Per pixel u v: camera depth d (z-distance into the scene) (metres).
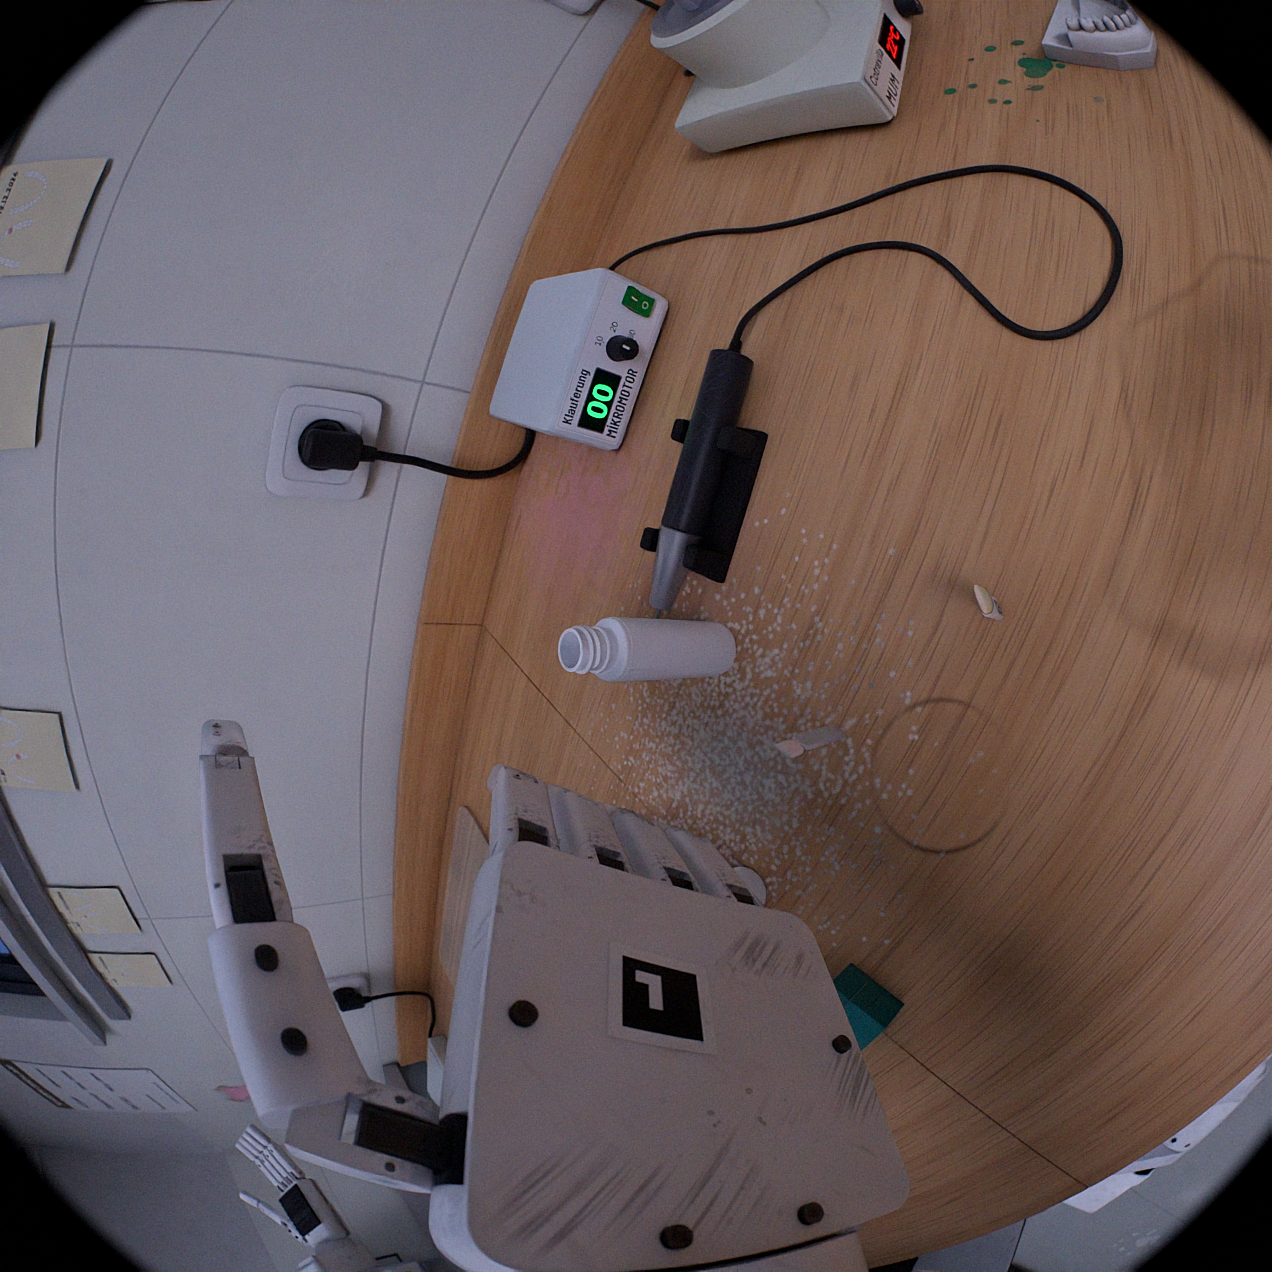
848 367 0.211
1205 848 0.093
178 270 0.193
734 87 0.188
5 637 0.192
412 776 0.507
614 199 0.342
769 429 0.247
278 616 0.370
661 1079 0.061
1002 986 0.147
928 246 0.170
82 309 0.153
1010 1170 0.108
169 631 0.308
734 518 0.257
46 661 0.229
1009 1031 0.139
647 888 0.103
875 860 0.202
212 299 0.224
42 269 0.107
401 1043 0.748
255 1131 0.278
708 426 0.242
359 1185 0.737
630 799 0.323
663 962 0.085
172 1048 0.423
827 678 0.225
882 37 0.119
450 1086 0.055
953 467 0.179
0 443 0.141
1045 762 0.151
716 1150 0.051
